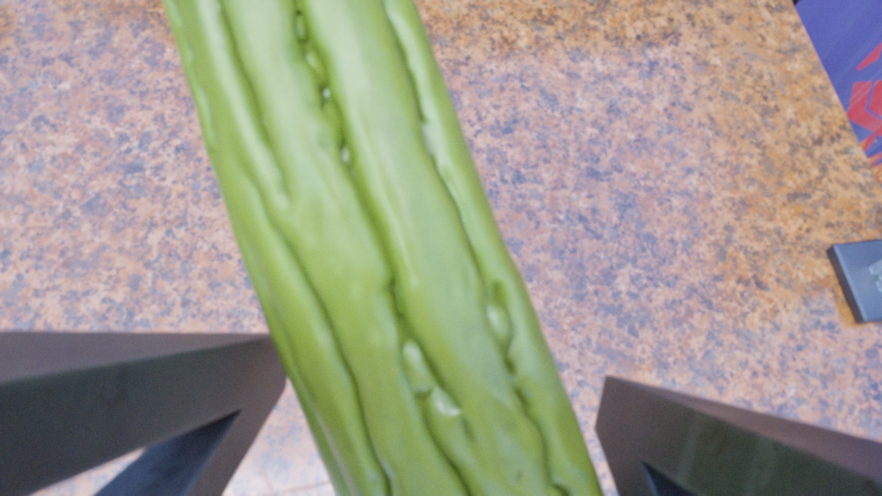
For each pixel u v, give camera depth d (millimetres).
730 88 538
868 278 458
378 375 75
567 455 82
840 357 445
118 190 467
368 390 76
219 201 468
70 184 467
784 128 524
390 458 76
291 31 75
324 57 77
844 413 429
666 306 454
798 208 493
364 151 75
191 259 449
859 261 464
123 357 59
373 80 76
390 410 76
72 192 465
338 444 80
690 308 454
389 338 75
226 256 451
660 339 443
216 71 76
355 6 77
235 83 76
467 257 77
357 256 74
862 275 459
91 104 497
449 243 76
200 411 75
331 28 75
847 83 962
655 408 84
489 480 76
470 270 77
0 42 517
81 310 429
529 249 466
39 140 481
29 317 425
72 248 447
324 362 78
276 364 100
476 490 77
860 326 456
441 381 77
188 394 71
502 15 557
